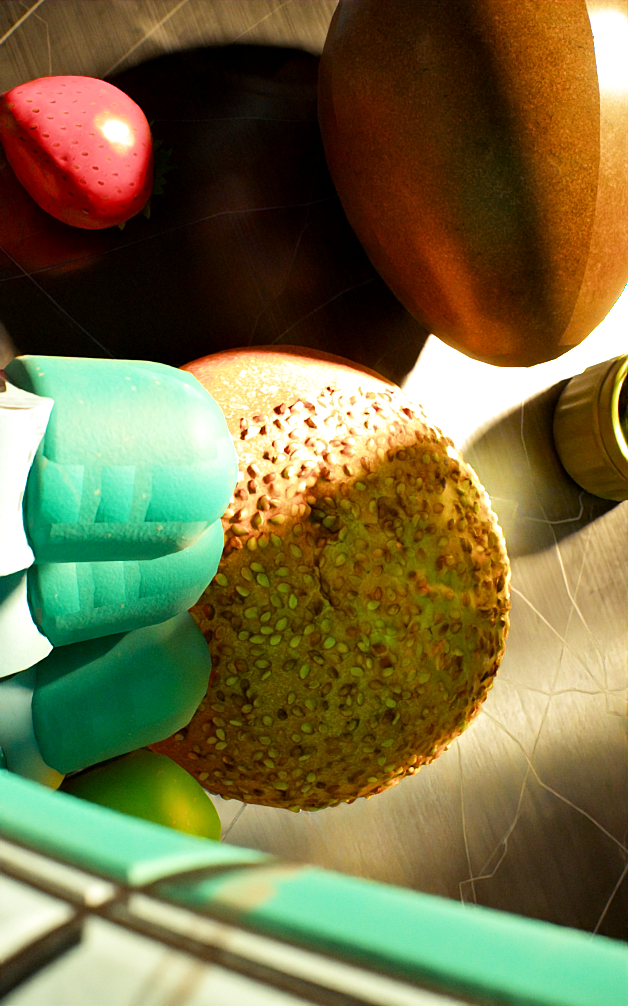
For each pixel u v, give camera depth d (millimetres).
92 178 185
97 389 109
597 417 227
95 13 211
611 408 224
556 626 238
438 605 185
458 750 226
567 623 239
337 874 213
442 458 194
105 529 109
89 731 146
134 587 133
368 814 217
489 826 227
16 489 104
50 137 180
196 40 218
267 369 191
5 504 103
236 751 180
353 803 216
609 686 242
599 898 236
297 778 184
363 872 215
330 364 197
